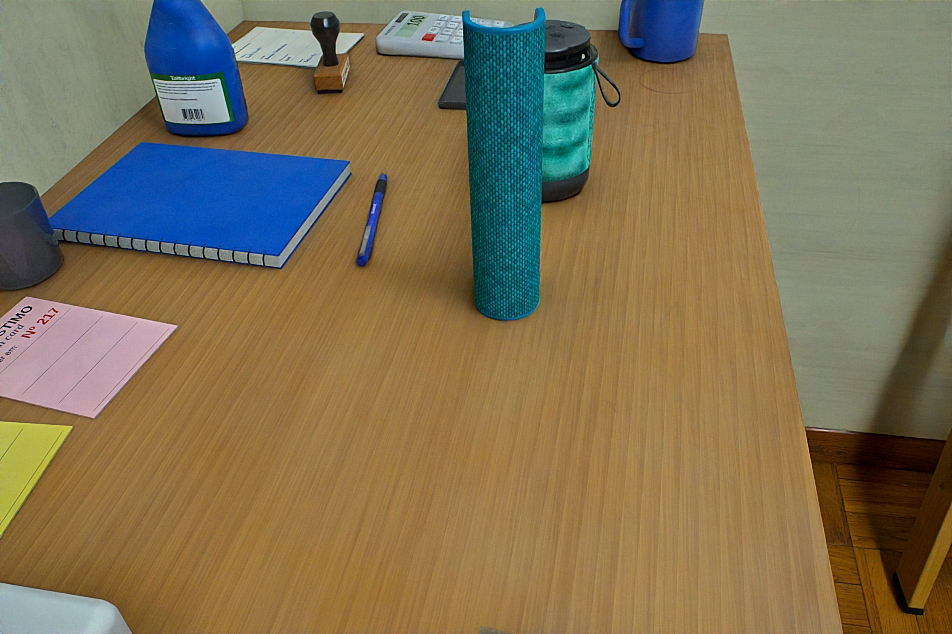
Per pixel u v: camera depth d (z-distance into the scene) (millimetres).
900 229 1091
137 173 691
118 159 740
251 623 371
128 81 825
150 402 488
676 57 867
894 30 931
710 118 764
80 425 474
